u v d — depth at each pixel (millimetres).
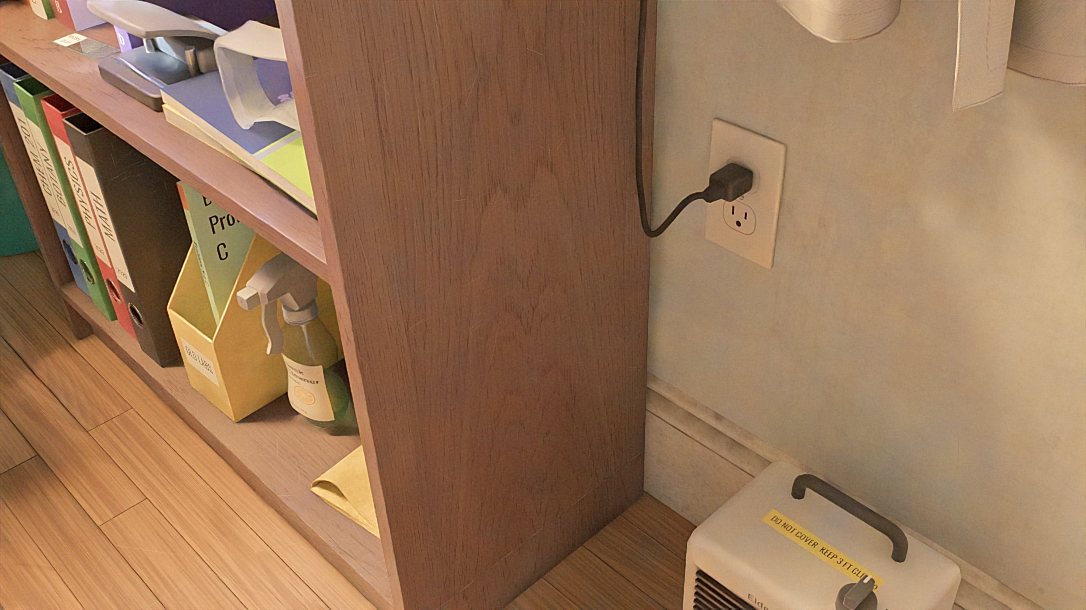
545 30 729
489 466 902
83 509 1142
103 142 1031
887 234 770
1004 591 836
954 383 785
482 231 770
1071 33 563
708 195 814
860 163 759
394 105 662
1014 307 719
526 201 791
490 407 867
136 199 1083
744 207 854
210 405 1138
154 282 1138
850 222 789
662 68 860
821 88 755
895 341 809
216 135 831
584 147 812
